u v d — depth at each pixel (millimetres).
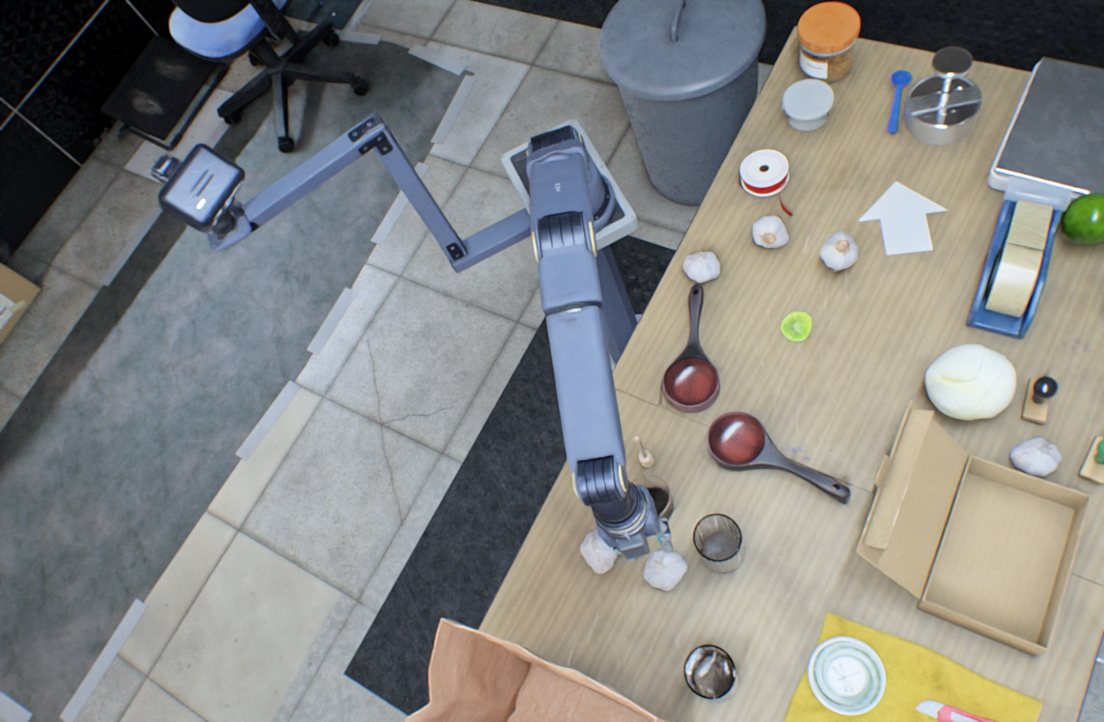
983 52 2561
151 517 2586
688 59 2094
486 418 2451
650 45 2140
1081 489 1171
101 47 3257
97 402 2829
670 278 1469
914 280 1359
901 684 1124
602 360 974
